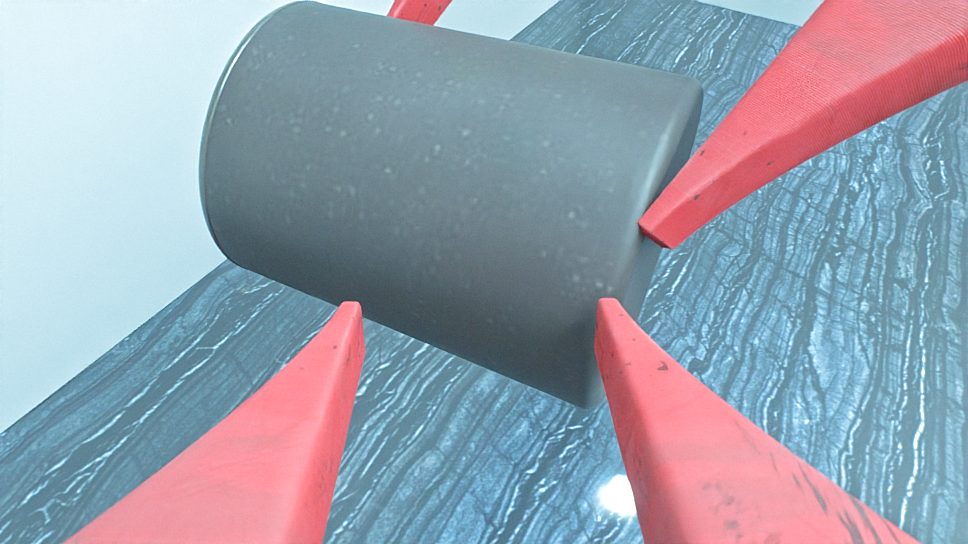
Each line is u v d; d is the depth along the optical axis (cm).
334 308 64.5
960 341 60.5
